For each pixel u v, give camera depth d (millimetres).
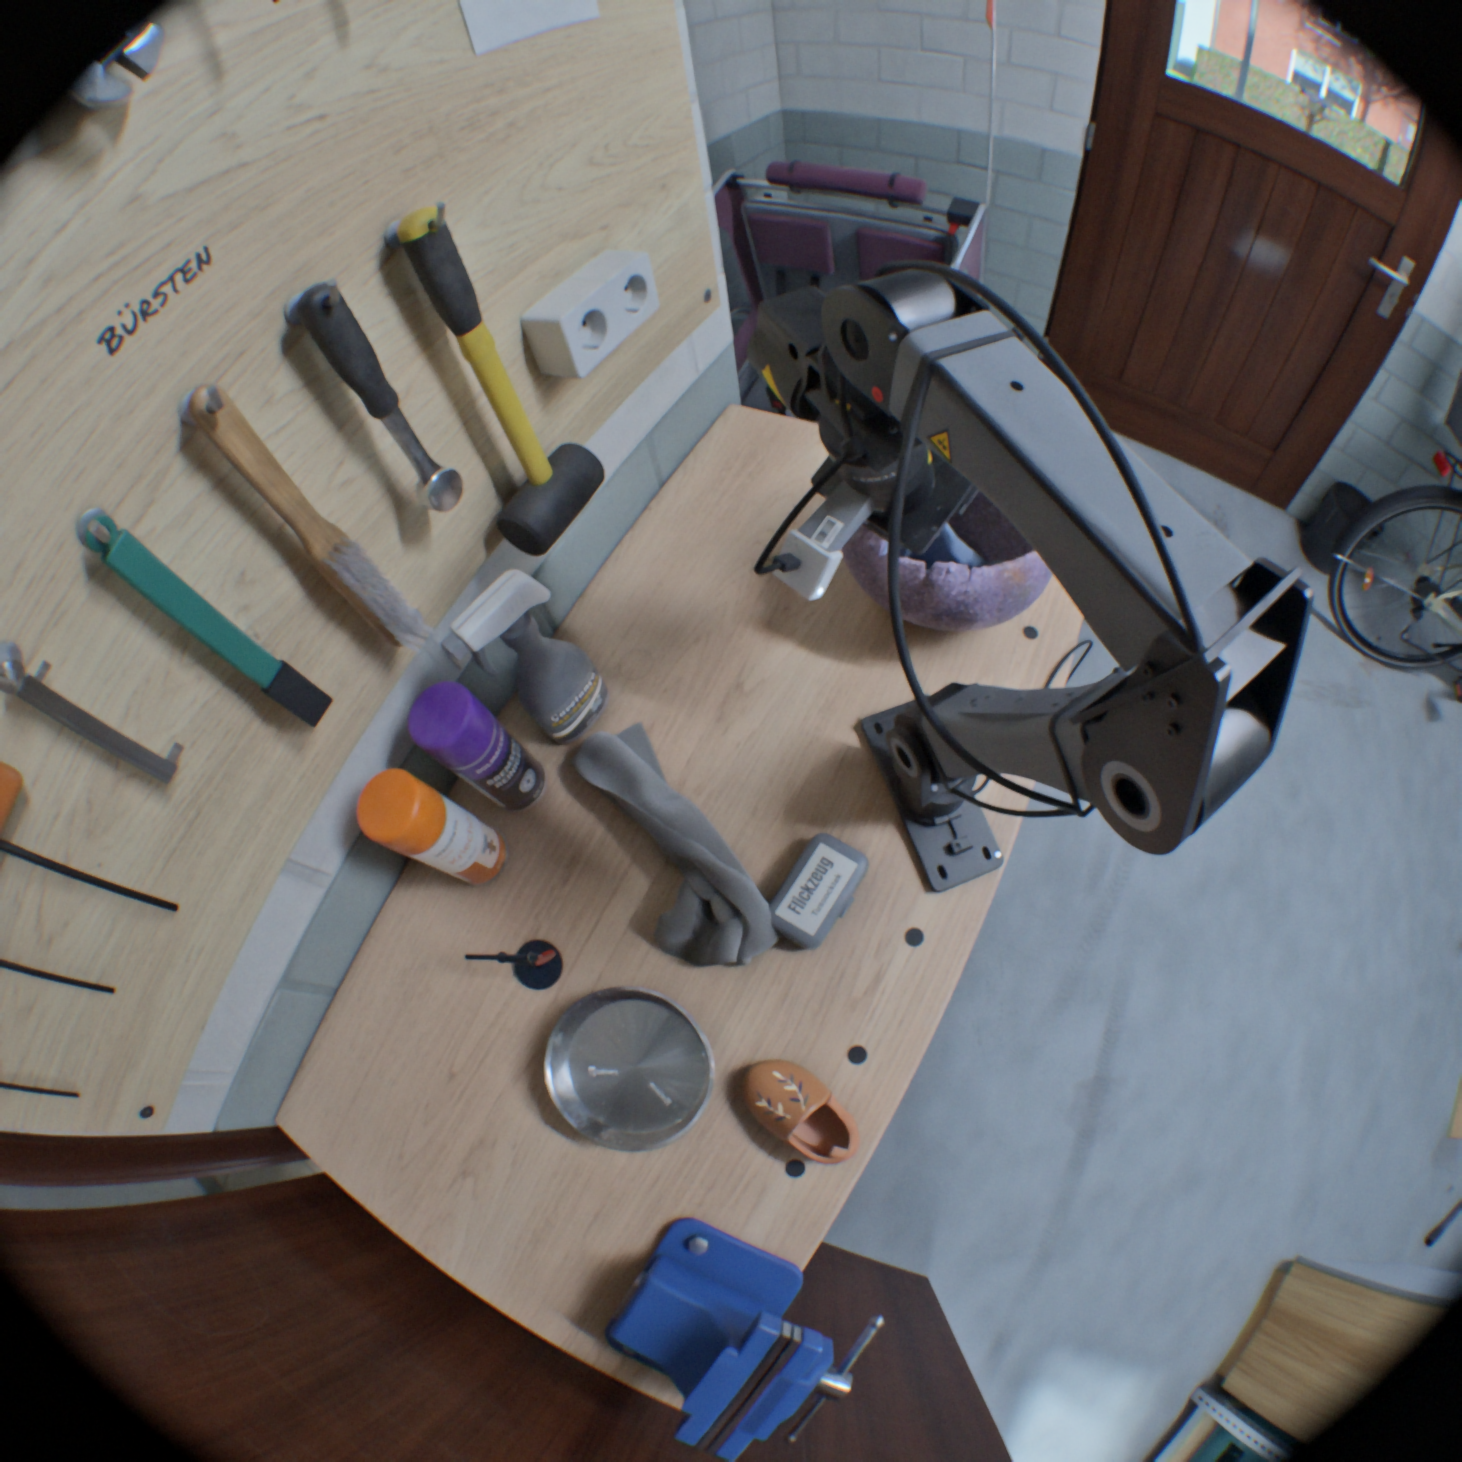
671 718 681
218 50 131
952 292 263
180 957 369
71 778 259
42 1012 245
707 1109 517
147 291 196
